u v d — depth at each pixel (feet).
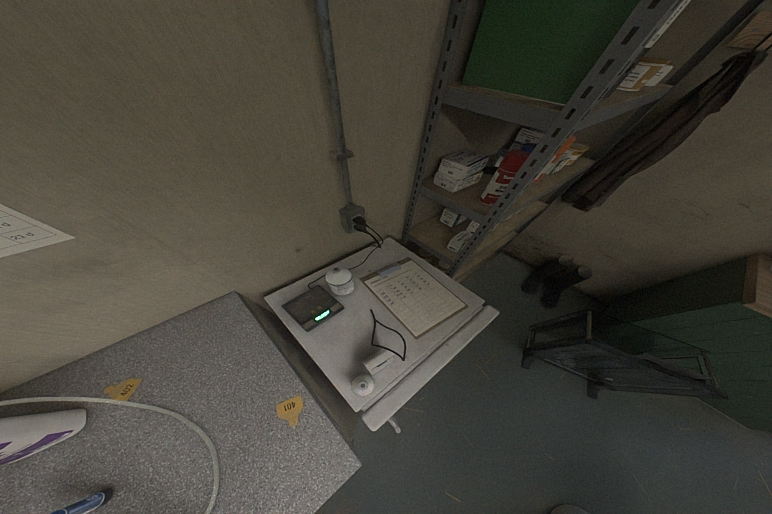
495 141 3.149
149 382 1.608
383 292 2.450
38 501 1.203
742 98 2.584
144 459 1.337
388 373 1.906
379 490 3.131
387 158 2.077
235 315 1.997
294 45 1.081
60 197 0.993
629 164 3.222
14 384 1.538
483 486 3.222
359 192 2.204
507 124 2.983
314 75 1.225
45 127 0.832
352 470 1.360
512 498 3.157
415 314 2.289
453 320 2.287
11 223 0.958
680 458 3.578
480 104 1.610
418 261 2.824
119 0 0.734
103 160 0.987
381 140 1.868
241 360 1.745
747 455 3.658
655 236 3.948
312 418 1.522
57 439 1.315
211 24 0.884
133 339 1.803
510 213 2.363
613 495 3.240
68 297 1.325
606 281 5.078
